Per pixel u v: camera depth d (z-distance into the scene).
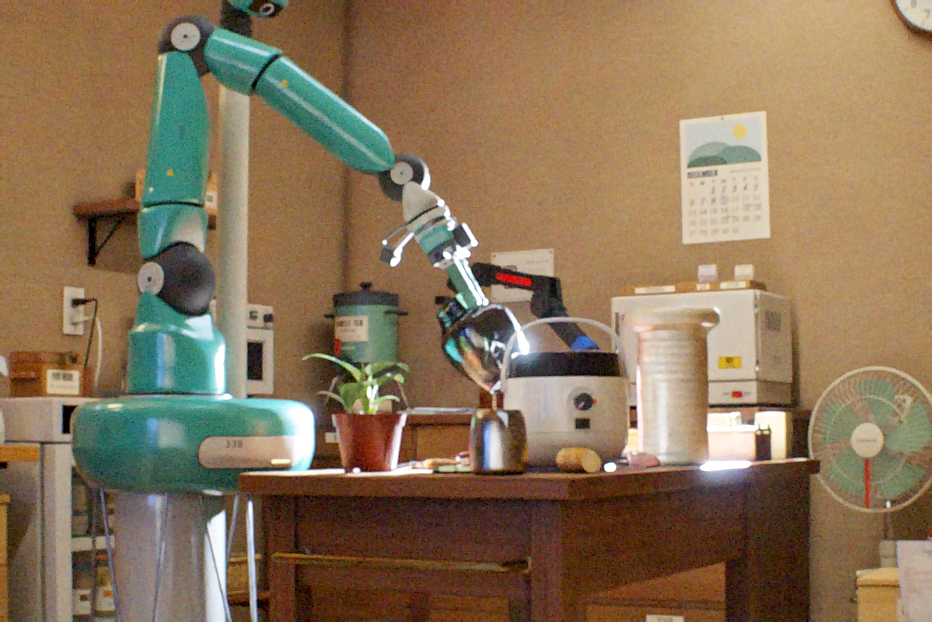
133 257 3.828
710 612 3.527
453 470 1.947
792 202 3.941
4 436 2.954
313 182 4.551
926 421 3.409
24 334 3.476
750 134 4.013
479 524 1.834
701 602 3.540
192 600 2.112
